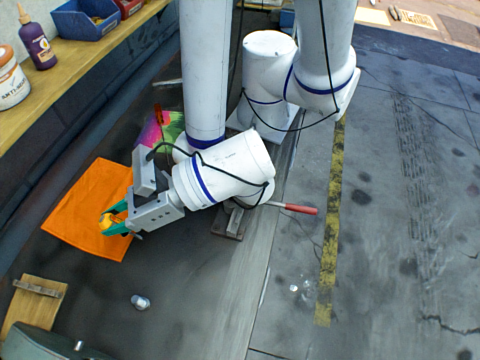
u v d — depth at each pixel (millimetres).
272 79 765
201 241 699
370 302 1424
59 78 523
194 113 509
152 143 910
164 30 1183
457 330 1306
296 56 658
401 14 3839
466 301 1402
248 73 800
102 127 906
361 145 2160
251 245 695
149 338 555
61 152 779
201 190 446
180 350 543
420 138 2230
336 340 1307
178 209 482
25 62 571
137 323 573
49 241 684
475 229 1694
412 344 1280
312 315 1386
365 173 1983
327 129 2268
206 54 426
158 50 1134
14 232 634
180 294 617
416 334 1310
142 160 419
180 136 613
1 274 603
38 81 519
